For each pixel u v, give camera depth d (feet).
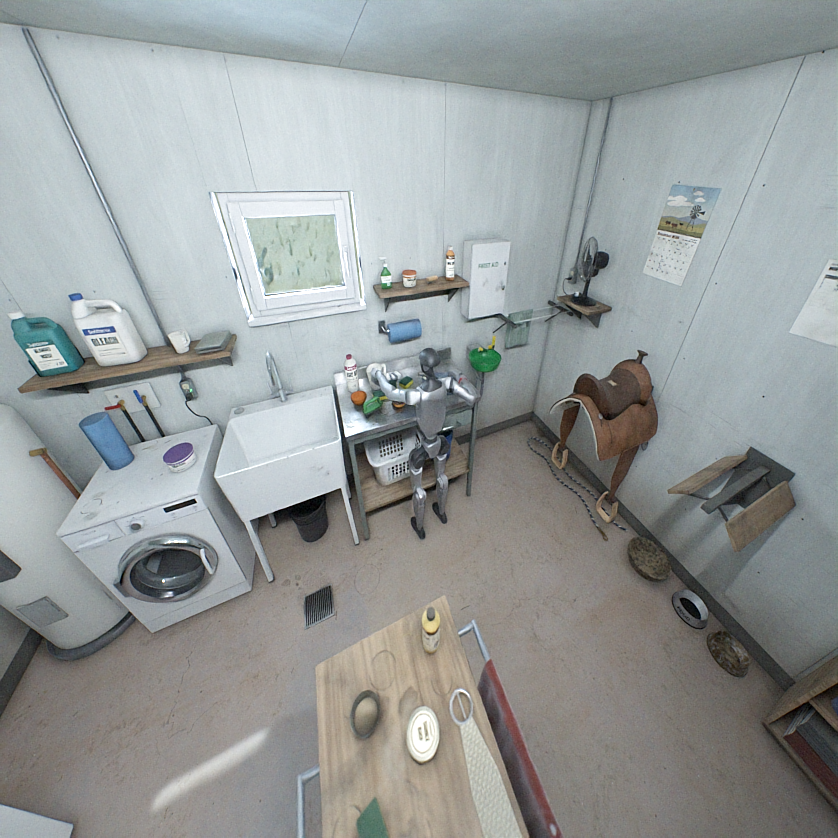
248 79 4.679
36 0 3.105
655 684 5.681
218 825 4.403
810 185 4.328
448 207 6.828
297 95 4.989
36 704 5.360
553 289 9.257
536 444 10.614
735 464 5.372
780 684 5.664
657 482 7.276
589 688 5.624
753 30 3.486
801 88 4.255
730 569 6.126
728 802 4.626
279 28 3.643
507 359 9.724
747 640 6.051
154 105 4.398
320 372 7.240
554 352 9.837
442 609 3.956
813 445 4.740
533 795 2.984
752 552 5.728
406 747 3.010
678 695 5.565
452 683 3.389
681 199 5.820
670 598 6.832
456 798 2.770
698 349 5.990
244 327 6.138
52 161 4.229
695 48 4.017
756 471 5.220
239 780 4.728
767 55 4.212
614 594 6.881
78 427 5.687
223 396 6.543
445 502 8.719
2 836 3.531
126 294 5.161
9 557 4.688
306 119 5.164
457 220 7.047
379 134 5.693
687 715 5.362
